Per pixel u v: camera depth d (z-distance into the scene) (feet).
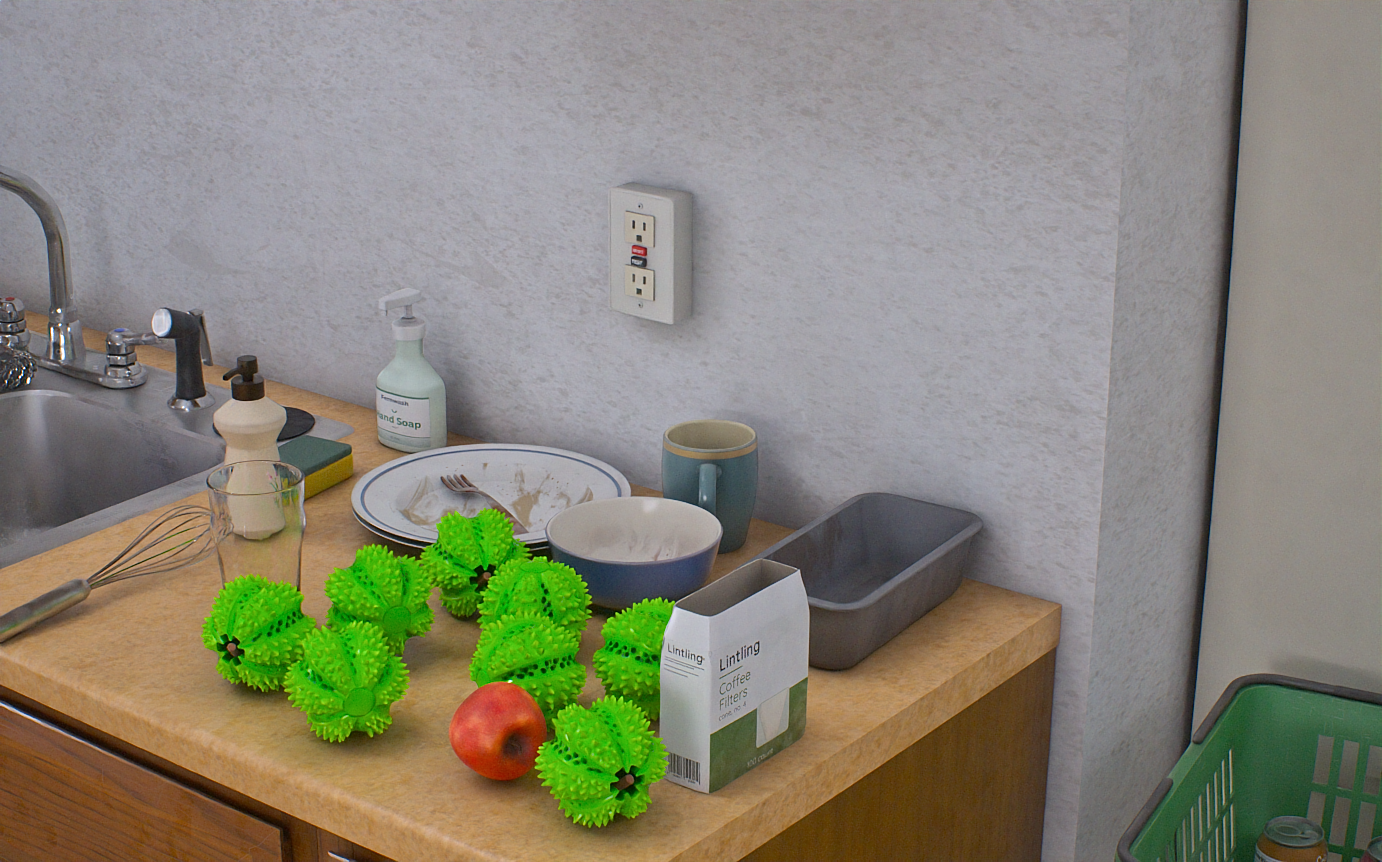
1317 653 7.412
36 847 6.986
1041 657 7.095
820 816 6.262
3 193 9.737
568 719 5.810
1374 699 7.087
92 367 8.973
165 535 7.220
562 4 7.677
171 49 8.873
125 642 6.842
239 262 8.943
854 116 7.114
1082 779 7.252
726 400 7.695
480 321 8.263
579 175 7.822
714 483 7.248
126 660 6.731
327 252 8.637
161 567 7.350
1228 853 7.149
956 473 7.228
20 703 6.953
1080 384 6.883
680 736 6.026
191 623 6.969
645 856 5.744
